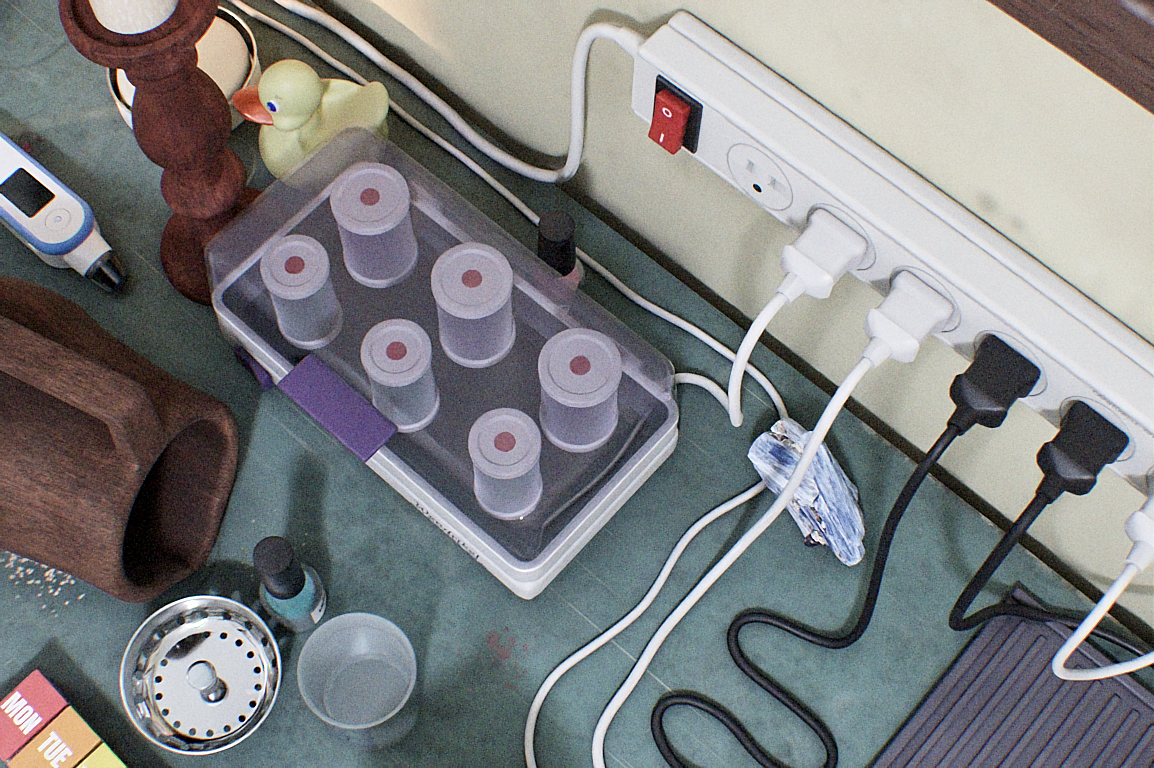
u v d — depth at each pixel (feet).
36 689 2.494
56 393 2.240
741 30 2.299
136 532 2.638
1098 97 1.863
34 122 3.056
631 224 3.023
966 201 2.210
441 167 3.018
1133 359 2.116
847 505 2.658
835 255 2.236
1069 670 2.310
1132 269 2.051
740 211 2.690
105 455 2.334
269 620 2.637
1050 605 2.665
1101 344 2.120
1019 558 2.701
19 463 2.348
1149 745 2.549
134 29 2.236
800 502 2.688
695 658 2.621
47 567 2.669
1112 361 2.109
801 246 2.242
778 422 2.703
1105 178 1.960
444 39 3.012
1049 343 2.120
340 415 2.460
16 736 2.460
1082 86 1.870
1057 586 2.680
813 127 2.264
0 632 2.618
